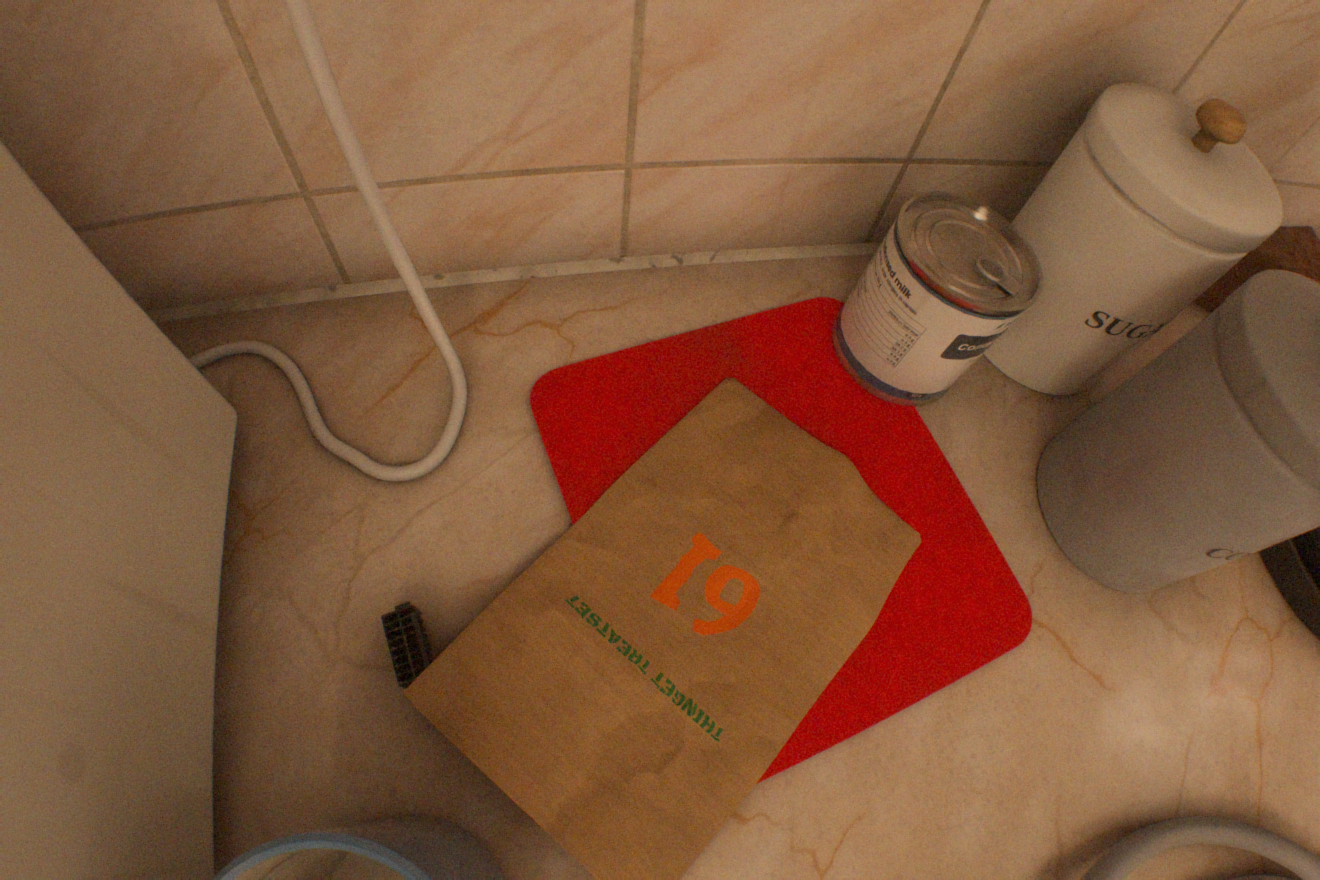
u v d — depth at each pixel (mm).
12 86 186
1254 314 205
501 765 224
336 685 247
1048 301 309
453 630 263
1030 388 356
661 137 289
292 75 221
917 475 319
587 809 231
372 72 229
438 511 286
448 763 240
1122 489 265
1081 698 279
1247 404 201
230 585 258
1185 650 295
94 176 231
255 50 208
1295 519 209
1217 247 239
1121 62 284
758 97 278
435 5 212
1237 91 308
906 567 296
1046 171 352
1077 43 272
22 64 181
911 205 293
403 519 282
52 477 155
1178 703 282
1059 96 301
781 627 273
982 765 261
